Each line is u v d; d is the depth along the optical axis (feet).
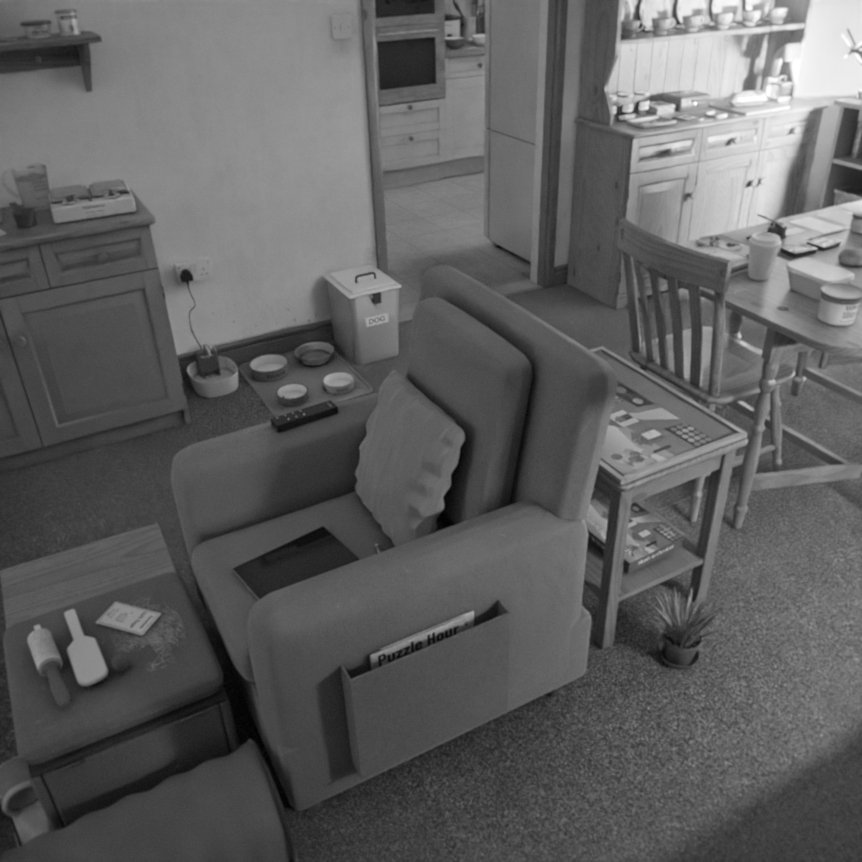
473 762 6.325
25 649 5.793
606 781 6.155
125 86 9.844
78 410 9.873
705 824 5.837
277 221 11.540
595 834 5.797
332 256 12.195
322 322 12.579
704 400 8.141
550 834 5.806
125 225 9.099
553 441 5.610
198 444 6.670
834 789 6.039
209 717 5.670
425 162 19.892
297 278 12.084
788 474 8.367
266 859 5.224
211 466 6.464
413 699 5.423
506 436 5.764
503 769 6.266
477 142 20.429
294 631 4.937
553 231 13.905
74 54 9.385
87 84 9.522
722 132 12.868
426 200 19.079
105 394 9.946
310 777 5.526
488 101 14.954
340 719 5.387
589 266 13.835
